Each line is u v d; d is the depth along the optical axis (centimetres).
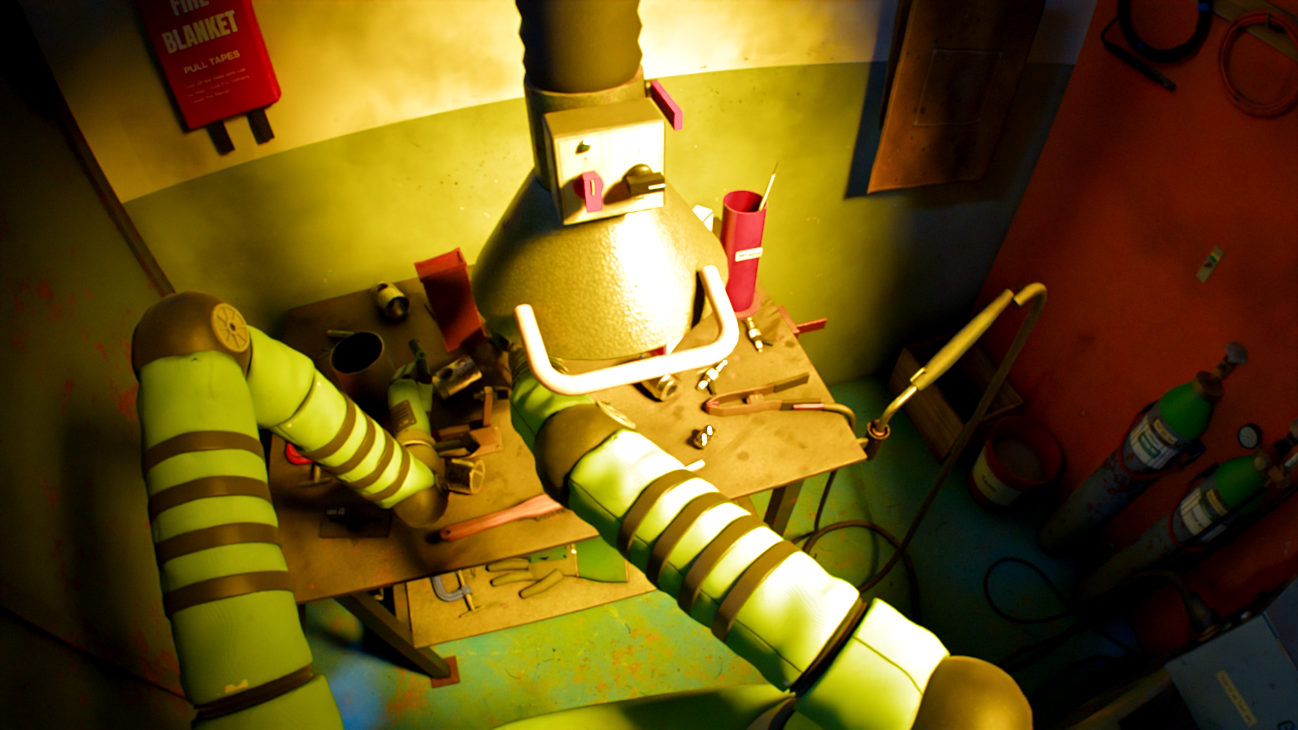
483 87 105.8
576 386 52.3
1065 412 174.7
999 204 171.3
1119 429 153.7
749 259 112.2
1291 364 97.5
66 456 71.4
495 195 124.3
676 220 58.7
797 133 133.7
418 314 123.2
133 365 40.6
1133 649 150.5
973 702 36.0
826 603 42.2
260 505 40.3
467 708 149.0
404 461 68.4
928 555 176.3
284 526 91.9
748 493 96.9
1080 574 168.4
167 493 35.9
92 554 72.0
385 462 65.3
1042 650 136.2
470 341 117.4
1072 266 159.4
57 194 76.0
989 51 117.2
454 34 96.5
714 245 64.9
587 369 113.4
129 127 85.4
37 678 52.7
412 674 154.3
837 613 41.7
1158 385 137.4
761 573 44.4
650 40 108.1
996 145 140.6
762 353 115.6
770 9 108.9
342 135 103.4
